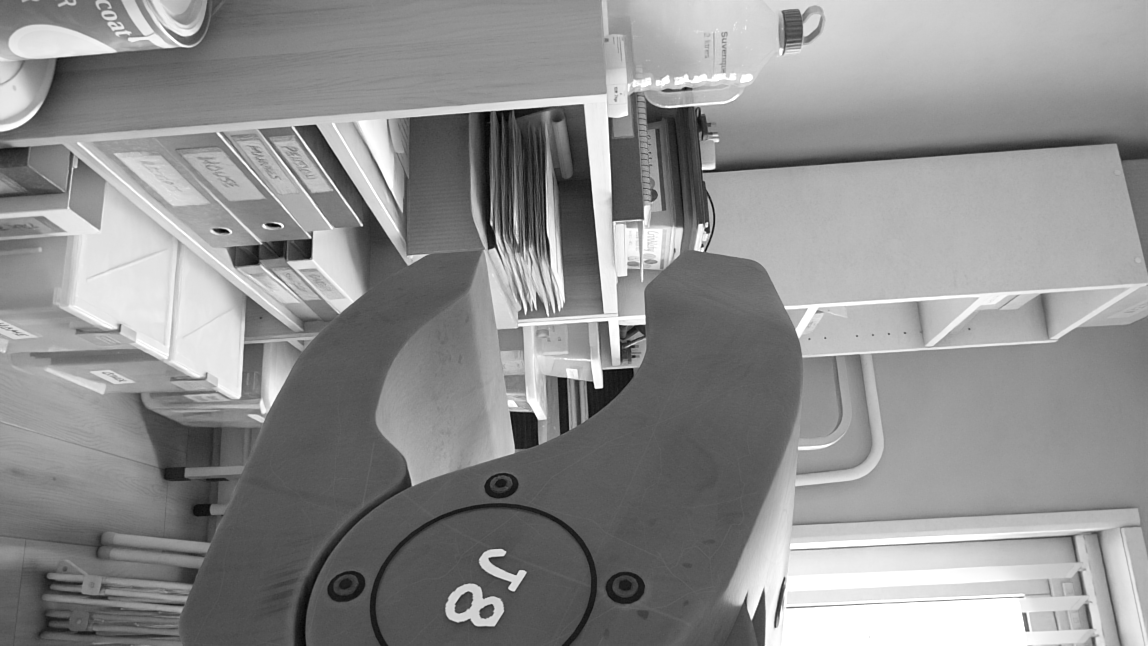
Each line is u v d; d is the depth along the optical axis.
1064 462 2.303
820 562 2.516
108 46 0.894
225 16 1.053
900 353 2.408
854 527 2.280
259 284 1.552
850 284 1.746
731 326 0.156
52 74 1.026
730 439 0.129
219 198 1.233
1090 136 1.799
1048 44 1.487
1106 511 2.248
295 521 0.123
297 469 0.131
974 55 1.508
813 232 1.780
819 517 2.308
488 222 1.400
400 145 1.290
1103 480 2.284
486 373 0.191
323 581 0.114
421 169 1.410
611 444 0.130
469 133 1.318
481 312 0.190
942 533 2.265
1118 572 2.268
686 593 0.108
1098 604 2.306
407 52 1.023
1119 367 2.358
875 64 1.520
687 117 1.448
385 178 1.234
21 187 1.098
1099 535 2.348
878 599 2.490
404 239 1.366
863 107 1.652
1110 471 2.289
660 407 0.136
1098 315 1.966
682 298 0.166
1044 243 1.741
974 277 1.732
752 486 0.122
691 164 1.427
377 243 1.813
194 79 1.033
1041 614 2.451
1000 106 1.671
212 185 1.194
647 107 1.619
